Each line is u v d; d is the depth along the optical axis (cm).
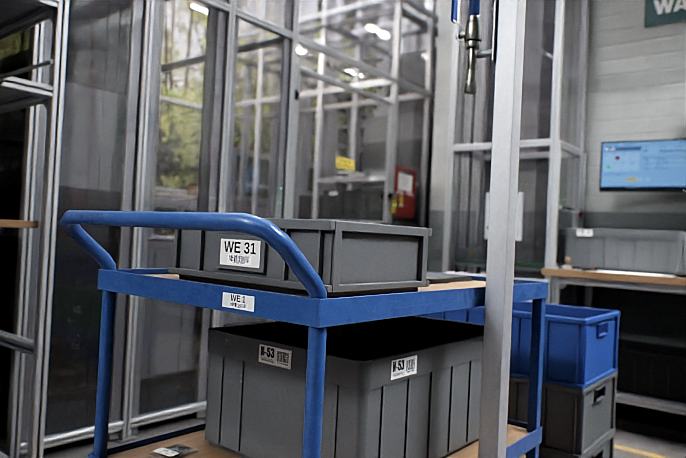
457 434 125.0
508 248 112.4
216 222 76.6
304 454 79.0
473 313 202.4
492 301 113.2
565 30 411.0
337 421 101.7
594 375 190.0
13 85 194.6
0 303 264.0
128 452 117.2
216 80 317.0
